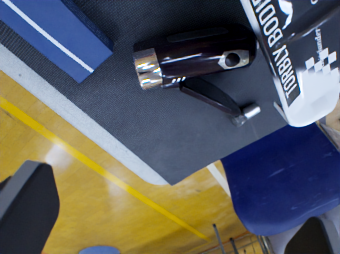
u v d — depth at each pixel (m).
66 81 0.209
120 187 1.557
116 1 0.158
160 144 0.330
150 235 2.286
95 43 0.161
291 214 0.684
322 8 0.111
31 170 0.051
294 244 0.073
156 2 0.168
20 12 0.125
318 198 0.666
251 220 0.704
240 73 0.259
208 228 2.498
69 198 1.498
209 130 0.331
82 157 1.238
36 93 0.210
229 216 2.383
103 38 0.170
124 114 0.270
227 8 0.185
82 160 1.257
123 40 0.192
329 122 1.501
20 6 0.123
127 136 0.301
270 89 0.288
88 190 1.489
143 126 0.295
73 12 0.137
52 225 0.065
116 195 1.618
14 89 0.775
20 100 0.826
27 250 0.050
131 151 0.326
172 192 1.767
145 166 0.366
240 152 0.770
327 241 0.057
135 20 0.178
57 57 0.160
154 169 0.371
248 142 0.372
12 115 0.867
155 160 0.355
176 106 0.281
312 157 0.690
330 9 0.110
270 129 0.357
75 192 1.467
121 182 1.515
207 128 0.326
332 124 1.528
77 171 1.316
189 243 2.722
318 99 0.175
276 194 0.705
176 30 0.197
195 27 0.198
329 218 1.475
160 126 0.302
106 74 0.219
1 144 0.964
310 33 0.124
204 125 0.320
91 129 0.278
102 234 2.032
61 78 0.204
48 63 0.185
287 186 0.701
